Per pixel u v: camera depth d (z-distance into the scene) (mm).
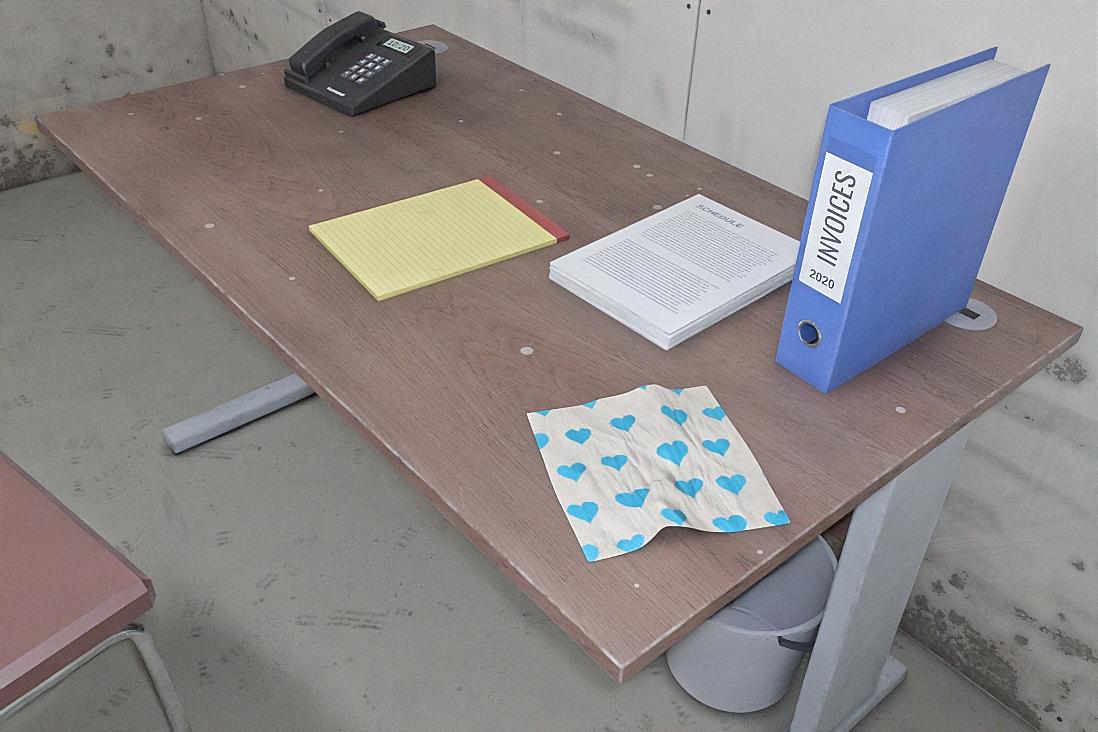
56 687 1651
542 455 1042
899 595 1458
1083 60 1196
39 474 2040
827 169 1025
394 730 1601
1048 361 1231
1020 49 1246
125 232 2809
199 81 1812
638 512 975
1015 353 1214
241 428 2167
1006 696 1661
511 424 1084
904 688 1691
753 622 1784
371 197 1485
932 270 1164
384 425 1077
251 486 2027
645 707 1646
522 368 1164
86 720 1605
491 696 1655
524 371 1159
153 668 1307
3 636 1157
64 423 2165
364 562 1876
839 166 1012
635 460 1041
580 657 1720
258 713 1620
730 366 1178
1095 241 1264
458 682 1674
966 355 1208
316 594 1813
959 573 1636
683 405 1115
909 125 963
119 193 1471
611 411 1100
